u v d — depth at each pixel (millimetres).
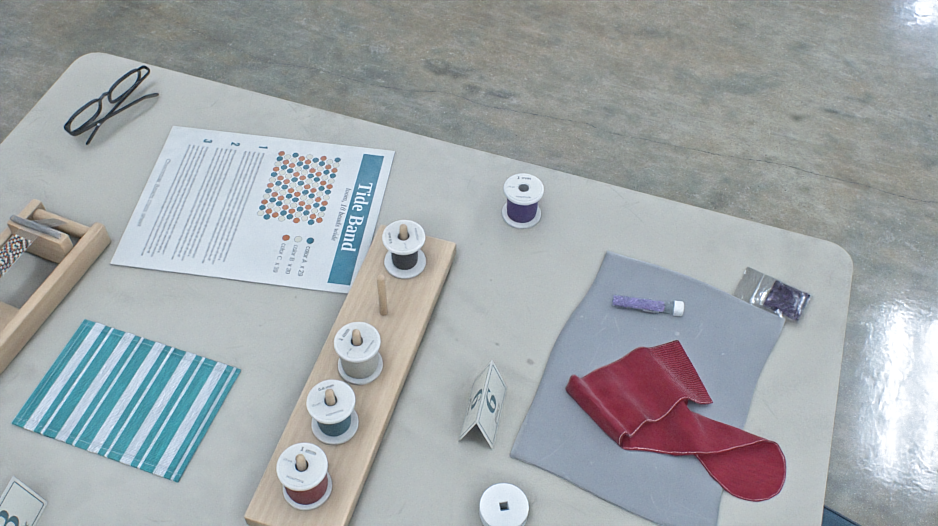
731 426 951
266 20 2480
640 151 2210
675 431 941
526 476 927
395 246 1011
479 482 922
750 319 1036
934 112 2296
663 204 1137
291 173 1159
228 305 1044
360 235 1102
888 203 2121
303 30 2457
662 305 1032
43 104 1230
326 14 2496
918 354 1884
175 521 896
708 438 941
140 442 942
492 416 945
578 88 2335
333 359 981
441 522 898
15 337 991
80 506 904
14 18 2476
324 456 866
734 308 1045
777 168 2181
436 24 2476
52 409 963
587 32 2462
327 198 1135
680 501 910
